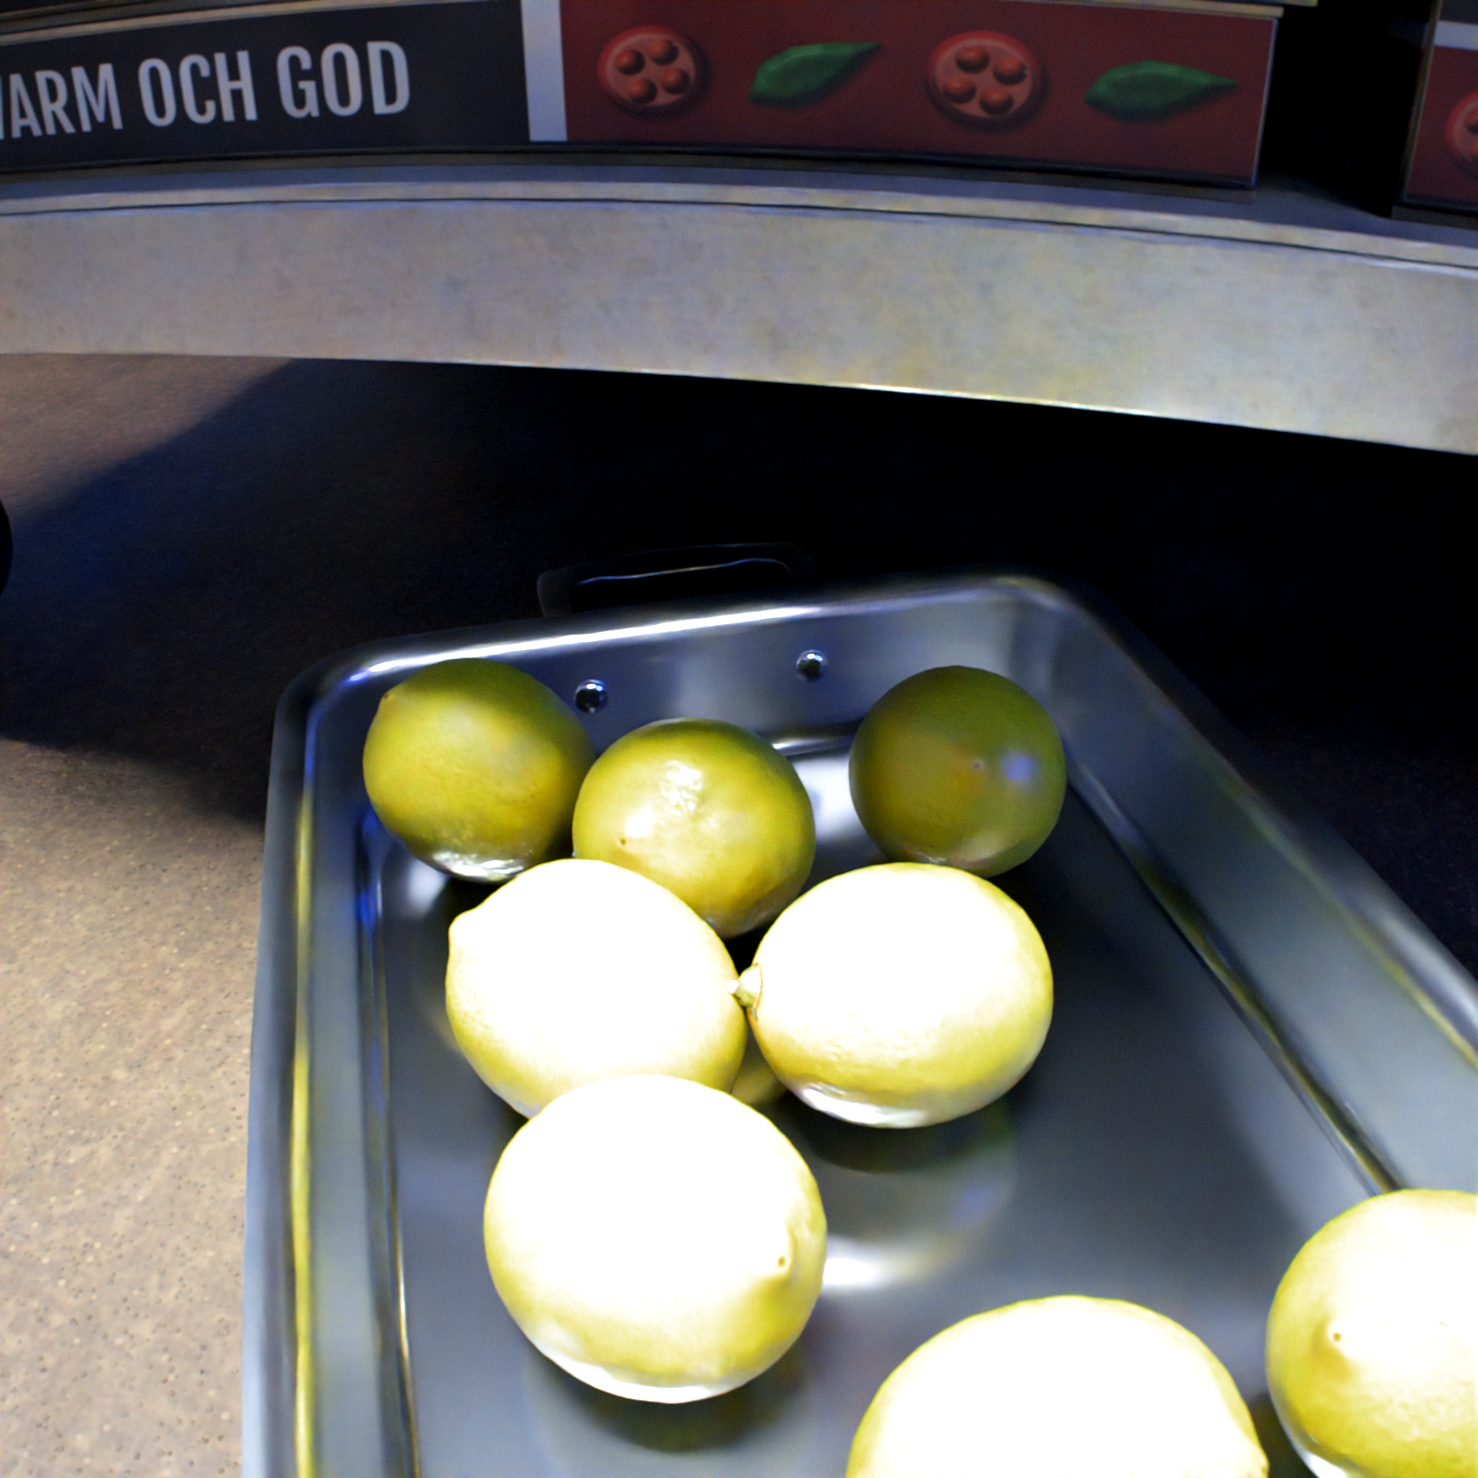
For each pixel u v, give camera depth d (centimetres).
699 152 26.7
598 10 25.1
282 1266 21.1
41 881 37.5
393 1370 24.2
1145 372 25.0
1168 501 59.3
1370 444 65.9
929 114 24.7
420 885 37.1
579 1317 20.8
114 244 29.0
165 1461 22.8
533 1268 21.4
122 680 47.2
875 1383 24.3
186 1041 32.2
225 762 42.7
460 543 56.3
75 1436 23.0
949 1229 27.3
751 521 57.6
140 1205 27.9
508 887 28.2
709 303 26.5
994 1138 29.3
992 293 24.9
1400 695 45.2
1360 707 44.5
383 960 34.5
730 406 70.0
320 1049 26.8
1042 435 66.2
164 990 33.7
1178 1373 17.8
